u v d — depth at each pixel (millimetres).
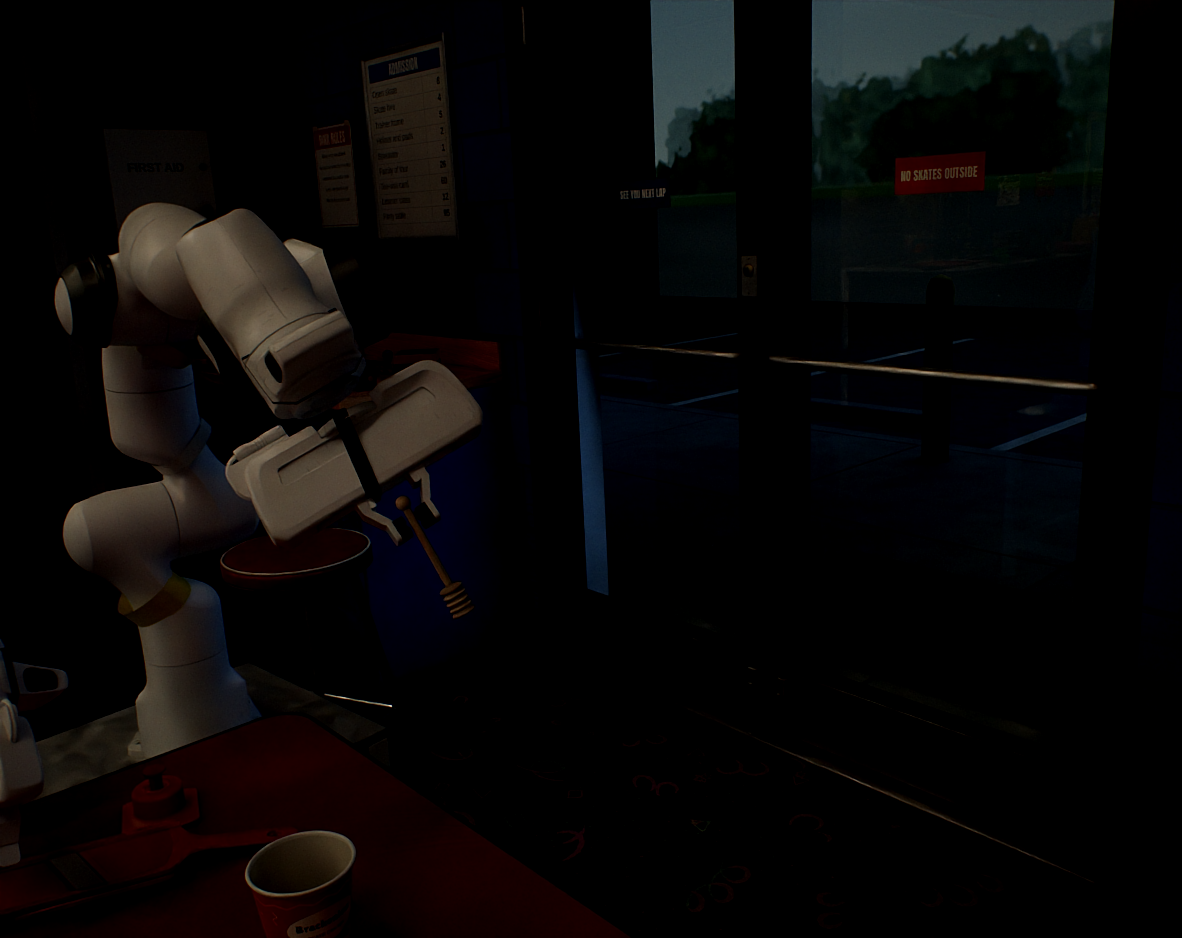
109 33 3549
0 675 955
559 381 3108
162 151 3576
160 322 1228
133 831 1085
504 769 2646
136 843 1068
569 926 942
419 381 868
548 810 2454
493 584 3335
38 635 3697
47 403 3600
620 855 2269
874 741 2485
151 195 3572
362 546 2396
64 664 3433
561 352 3075
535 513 3259
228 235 847
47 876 1029
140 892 1020
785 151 2355
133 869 1024
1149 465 1861
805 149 2344
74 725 2998
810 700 2610
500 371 3235
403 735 2590
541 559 3282
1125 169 1832
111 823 1142
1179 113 1719
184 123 3758
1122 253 1863
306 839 915
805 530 2558
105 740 1514
